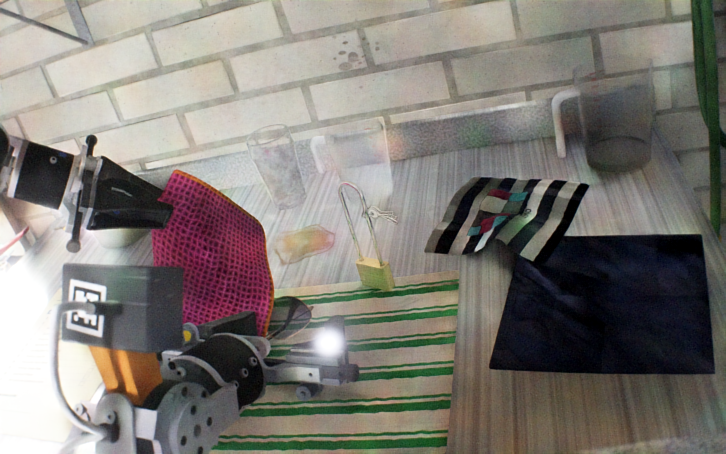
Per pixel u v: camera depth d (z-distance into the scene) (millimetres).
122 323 327
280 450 586
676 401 513
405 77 983
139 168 1141
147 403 344
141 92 1056
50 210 1226
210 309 660
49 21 1002
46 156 553
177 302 346
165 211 613
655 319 601
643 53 904
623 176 832
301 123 1048
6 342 865
